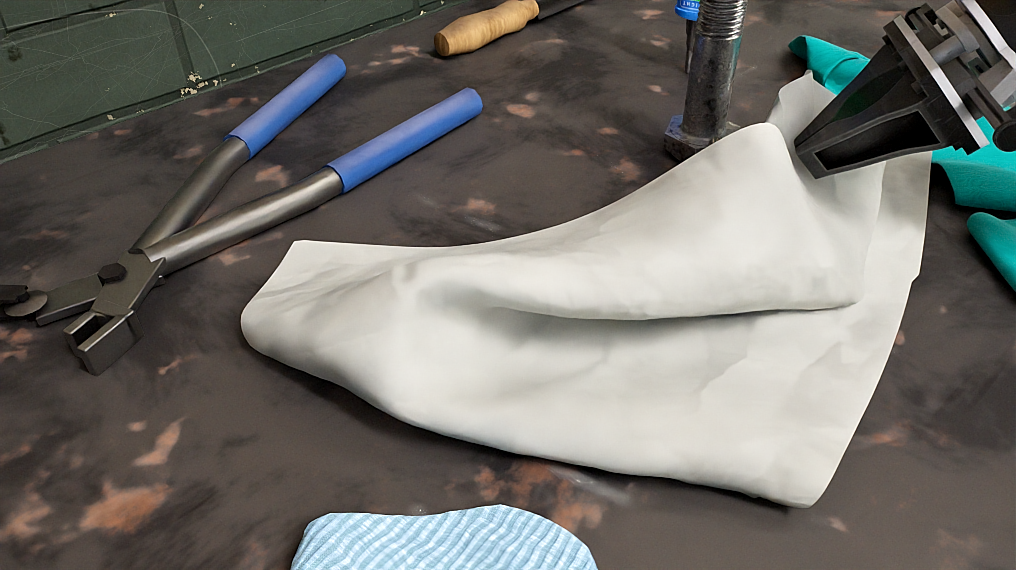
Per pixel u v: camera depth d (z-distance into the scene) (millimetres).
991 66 366
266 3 635
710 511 323
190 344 402
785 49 672
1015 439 349
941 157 525
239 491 333
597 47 680
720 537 314
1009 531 314
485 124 577
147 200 505
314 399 372
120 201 504
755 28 708
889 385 375
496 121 580
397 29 716
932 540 312
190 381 382
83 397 375
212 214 492
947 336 400
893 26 410
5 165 540
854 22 716
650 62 655
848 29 704
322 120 585
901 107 364
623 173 523
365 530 303
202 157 545
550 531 312
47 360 395
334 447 350
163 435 357
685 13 603
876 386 375
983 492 328
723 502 326
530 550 305
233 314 420
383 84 630
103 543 315
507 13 683
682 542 312
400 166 533
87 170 534
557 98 607
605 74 639
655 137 559
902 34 396
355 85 629
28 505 329
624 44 684
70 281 443
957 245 458
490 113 590
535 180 518
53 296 420
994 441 349
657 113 587
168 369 389
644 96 608
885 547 309
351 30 703
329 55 622
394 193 508
